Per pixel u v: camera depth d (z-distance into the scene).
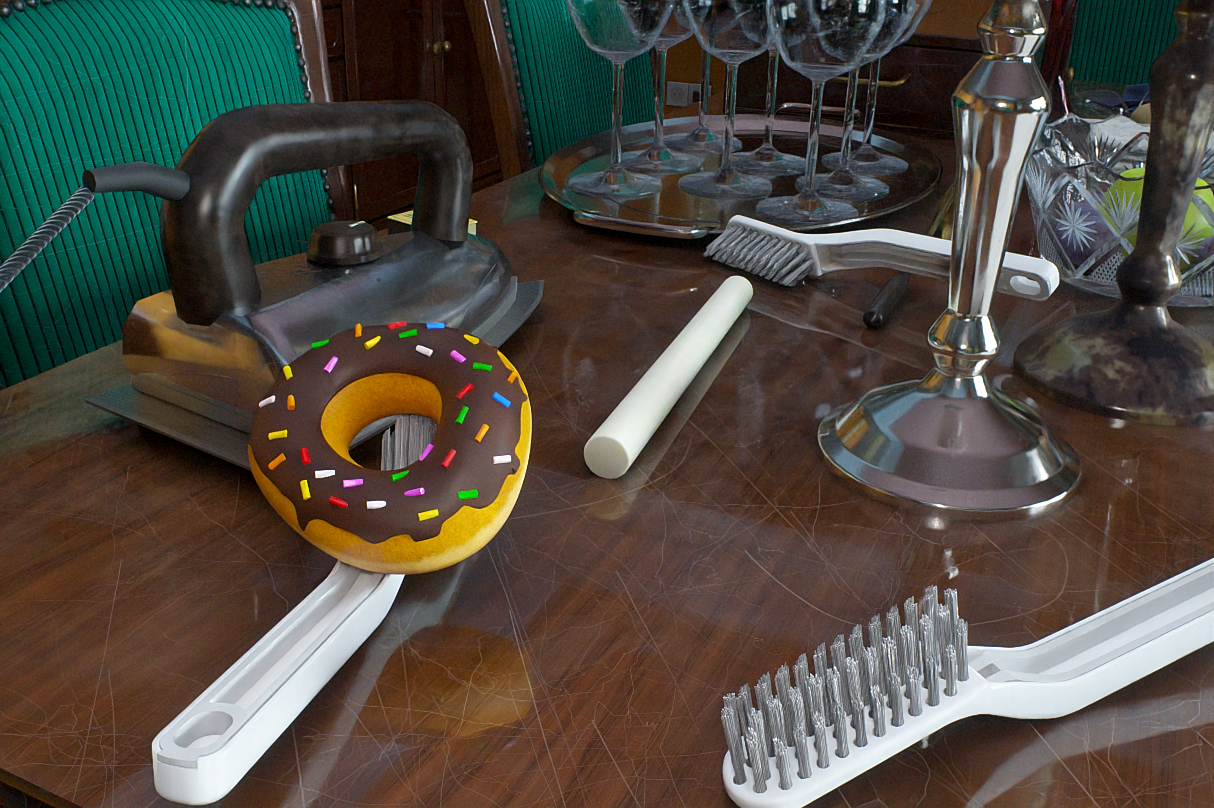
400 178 2.954
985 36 0.436
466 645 0.383
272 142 0.470
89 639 0.380
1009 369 0.613
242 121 0.463
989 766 0.334
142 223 0.799
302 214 0.936
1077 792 0.325
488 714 0.351
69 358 0.743
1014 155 0.445
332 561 0.427
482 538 0.380
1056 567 0.434
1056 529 0.460
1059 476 0.482
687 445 0.522
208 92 0.848
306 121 0.486
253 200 0.891
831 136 1.149
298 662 0.335
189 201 0.451
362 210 2.836
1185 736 0.347
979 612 0.406
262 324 0.467
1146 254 0.570
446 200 0.578
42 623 0.387
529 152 1.289
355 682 0.364
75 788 0.317
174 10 0.834
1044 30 0.431
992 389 0.499
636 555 0.436
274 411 0.397
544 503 0.471
